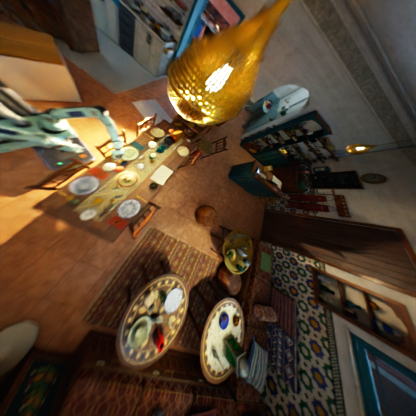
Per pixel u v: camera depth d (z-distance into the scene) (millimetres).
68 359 1174
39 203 1031
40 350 1159
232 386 1507
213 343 1419
